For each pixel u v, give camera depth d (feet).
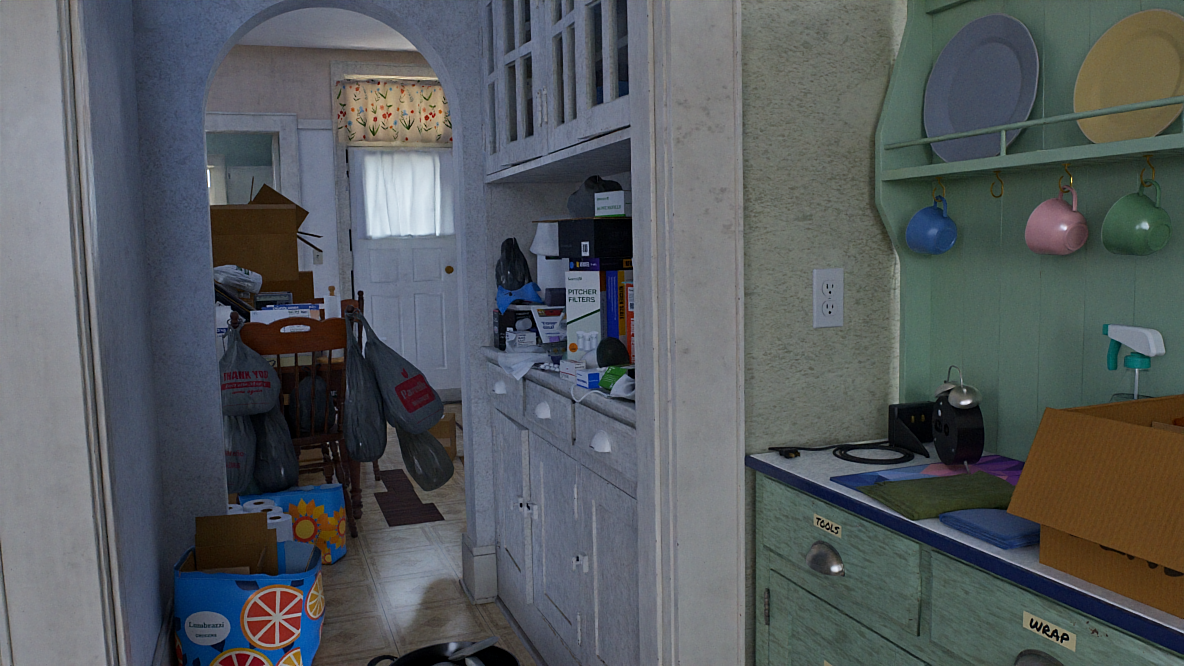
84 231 4.267
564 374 7.302
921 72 5.516
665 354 5.305
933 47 5.520
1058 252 4.402
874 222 5.718
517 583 9.155
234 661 8.027
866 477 4.749
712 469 5.375
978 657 3.667
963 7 5.262
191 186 8.795
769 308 5.497
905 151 5.521
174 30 8.622
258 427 11.584
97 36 6.483
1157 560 2.781
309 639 8.386
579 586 7.430
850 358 5.738
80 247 4.195
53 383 4.114
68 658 4.226
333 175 21.876
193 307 8.893
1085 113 4.091
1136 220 3.928
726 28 5.170
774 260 5.482
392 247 22.527
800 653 5.072
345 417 11.921
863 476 4.771
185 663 8.022
